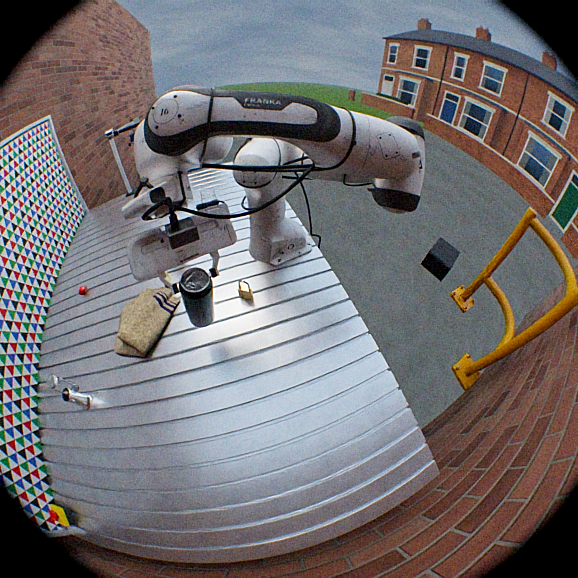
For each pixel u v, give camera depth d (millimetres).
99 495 215
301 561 231
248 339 557
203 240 354
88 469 256
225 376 494
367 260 1822
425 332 1418
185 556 169
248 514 287
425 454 363
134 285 641
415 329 1435
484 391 835
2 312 254
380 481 336
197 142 212
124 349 483
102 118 1249
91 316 552
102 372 459
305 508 310
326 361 528
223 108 187
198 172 1142
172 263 331
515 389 540
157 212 301
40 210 507
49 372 394
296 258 732
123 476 284
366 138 250
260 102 193
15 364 265
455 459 443
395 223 2185
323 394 477
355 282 1675
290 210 897
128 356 493
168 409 426
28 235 433
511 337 938
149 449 360
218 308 608
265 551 218
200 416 437
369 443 400
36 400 308
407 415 435
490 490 180
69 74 446
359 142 253
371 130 246
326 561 212
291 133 217
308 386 489
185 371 494
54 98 433
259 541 244
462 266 1861
